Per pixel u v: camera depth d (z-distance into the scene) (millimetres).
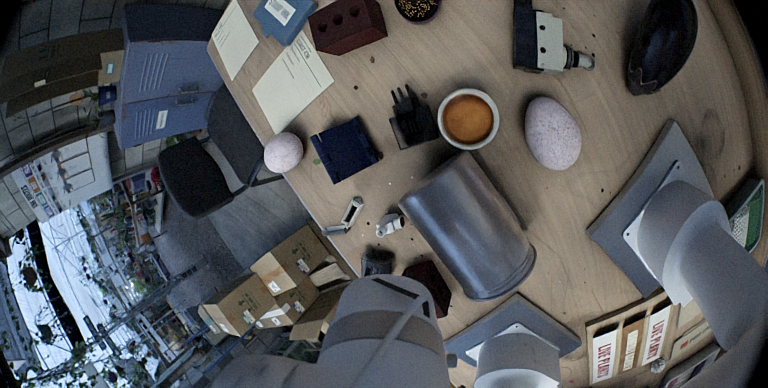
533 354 267
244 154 1038
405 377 83
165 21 619
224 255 2659
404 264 370
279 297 1536
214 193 1047
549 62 170
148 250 5193
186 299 5589
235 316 1195
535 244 272
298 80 314
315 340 1498
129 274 9148
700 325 131
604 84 165
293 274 1294
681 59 65
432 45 231
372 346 99
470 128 216
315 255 1481
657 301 189
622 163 185
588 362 286
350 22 209
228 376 74
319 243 1554
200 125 1354
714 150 91
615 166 191
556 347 290
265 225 1969
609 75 157
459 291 348
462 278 232
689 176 124
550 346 291
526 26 165
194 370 1963
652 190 162
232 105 969
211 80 1076
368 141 300
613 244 207
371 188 339
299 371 85
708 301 55
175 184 936
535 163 237
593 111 184
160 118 979
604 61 154
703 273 70
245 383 70
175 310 9379
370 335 105
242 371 77
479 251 207
